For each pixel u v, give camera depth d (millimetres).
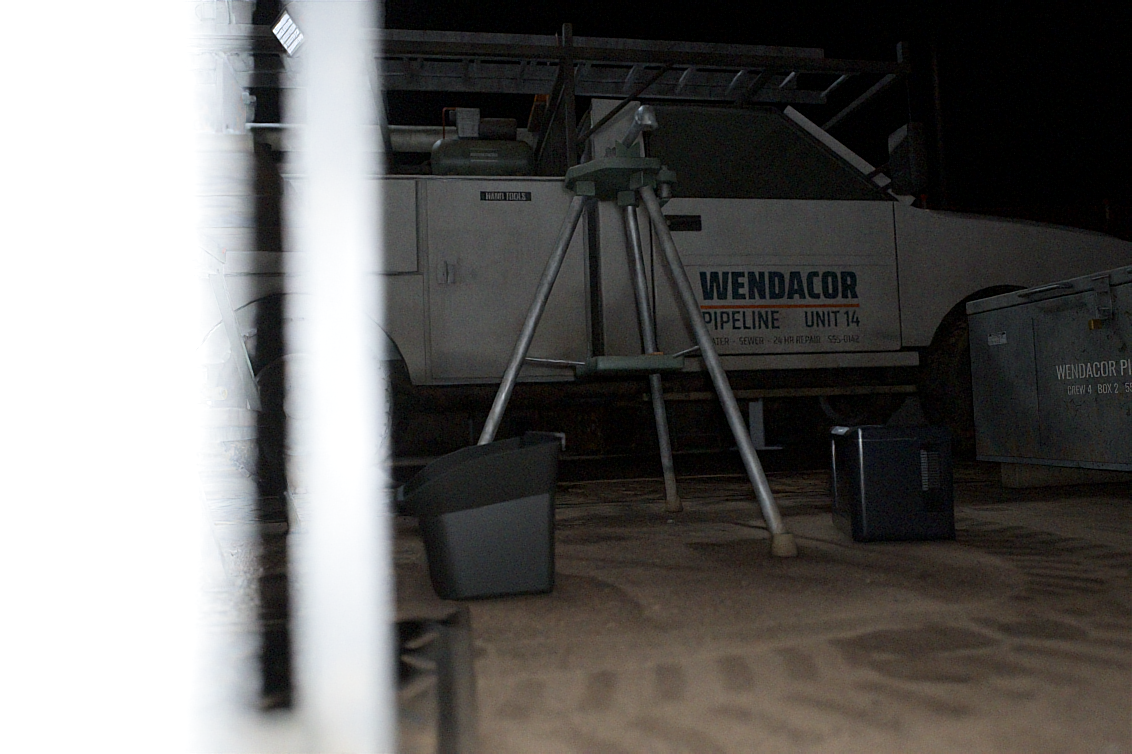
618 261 3693
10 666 55
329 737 259
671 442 6902
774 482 3092
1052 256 4077
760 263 3800
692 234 3759
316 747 246
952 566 1410
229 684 887
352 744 260
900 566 1427
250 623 1163
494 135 3790
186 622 75
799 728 721
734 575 1411
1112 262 4136
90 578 56
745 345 3770
